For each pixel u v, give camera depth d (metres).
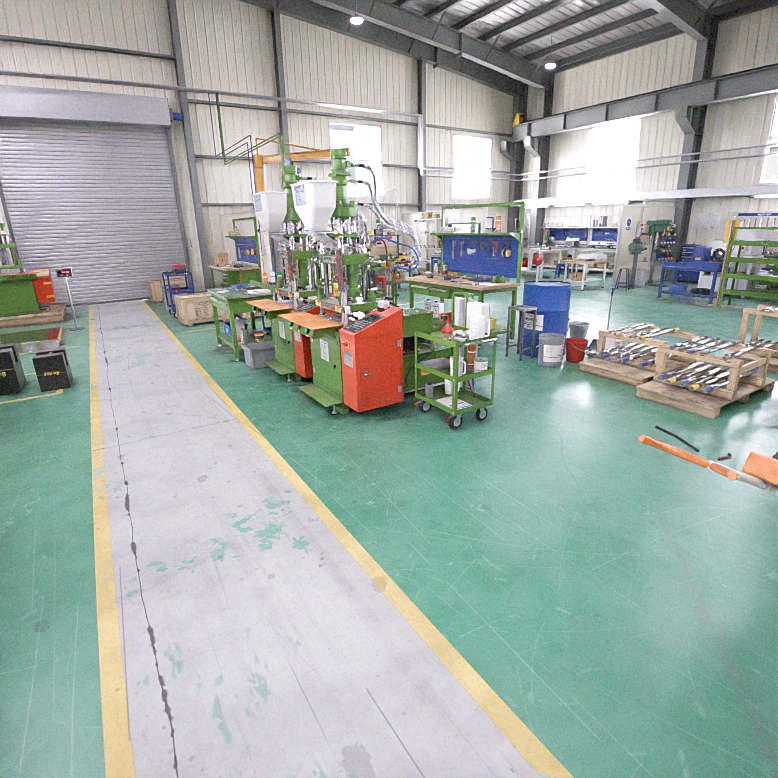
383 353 3.847
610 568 2.201
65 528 2.590
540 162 16.017
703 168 12.098
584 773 1.361
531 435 3.626
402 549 2.378
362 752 1.441
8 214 9.771
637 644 1.791
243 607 2.026
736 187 11.041
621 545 2.357
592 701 1.578
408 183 14.962
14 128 9.509
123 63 10.244
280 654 1.794
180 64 10.597
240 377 5.229
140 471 3.210
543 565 2.237
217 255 10.809
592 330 7.112
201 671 1.725
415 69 14.036
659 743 1.433
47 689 1.650
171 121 10.730
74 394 4.801
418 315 4.296
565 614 1.947
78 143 10.169
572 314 8.393
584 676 1.670
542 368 5.296
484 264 6.690
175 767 1.401
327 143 13.224
